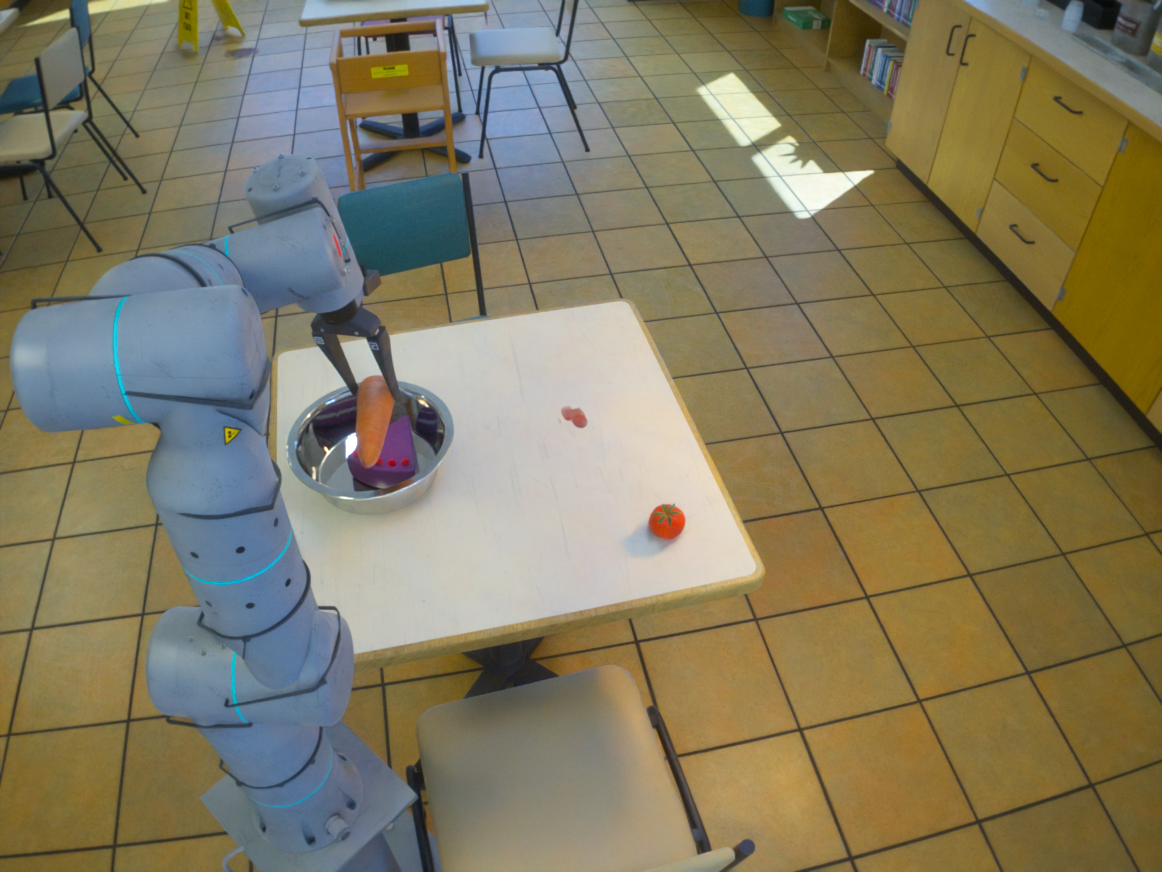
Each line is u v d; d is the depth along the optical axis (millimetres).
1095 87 2417
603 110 4270
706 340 2926
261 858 1090
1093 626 2085
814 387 2753
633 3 5527
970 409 2675
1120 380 2576
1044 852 1682
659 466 1480
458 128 4129
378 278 1244
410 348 1715
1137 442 2563
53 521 2365
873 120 4219
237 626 761
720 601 2172
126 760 1855
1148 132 2246
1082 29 2794
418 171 3814
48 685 1986
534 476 1466
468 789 1378
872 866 1686
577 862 1292
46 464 2529
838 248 3346
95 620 2129
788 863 1699
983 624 2104
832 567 2243
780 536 2320
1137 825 1706
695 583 1306
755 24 5245
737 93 4437
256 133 4155
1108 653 2026
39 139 3209
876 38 4583
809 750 1881
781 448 2558
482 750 1428
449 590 1300
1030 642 2060
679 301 3087
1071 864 1658
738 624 2124
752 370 2814
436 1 3306
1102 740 1859
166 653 843
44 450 2573
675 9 5440
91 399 603
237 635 770
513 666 1969
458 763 1411
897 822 1751
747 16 5357
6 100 3544
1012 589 2177
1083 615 2110
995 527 2328
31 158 3145
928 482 2454
